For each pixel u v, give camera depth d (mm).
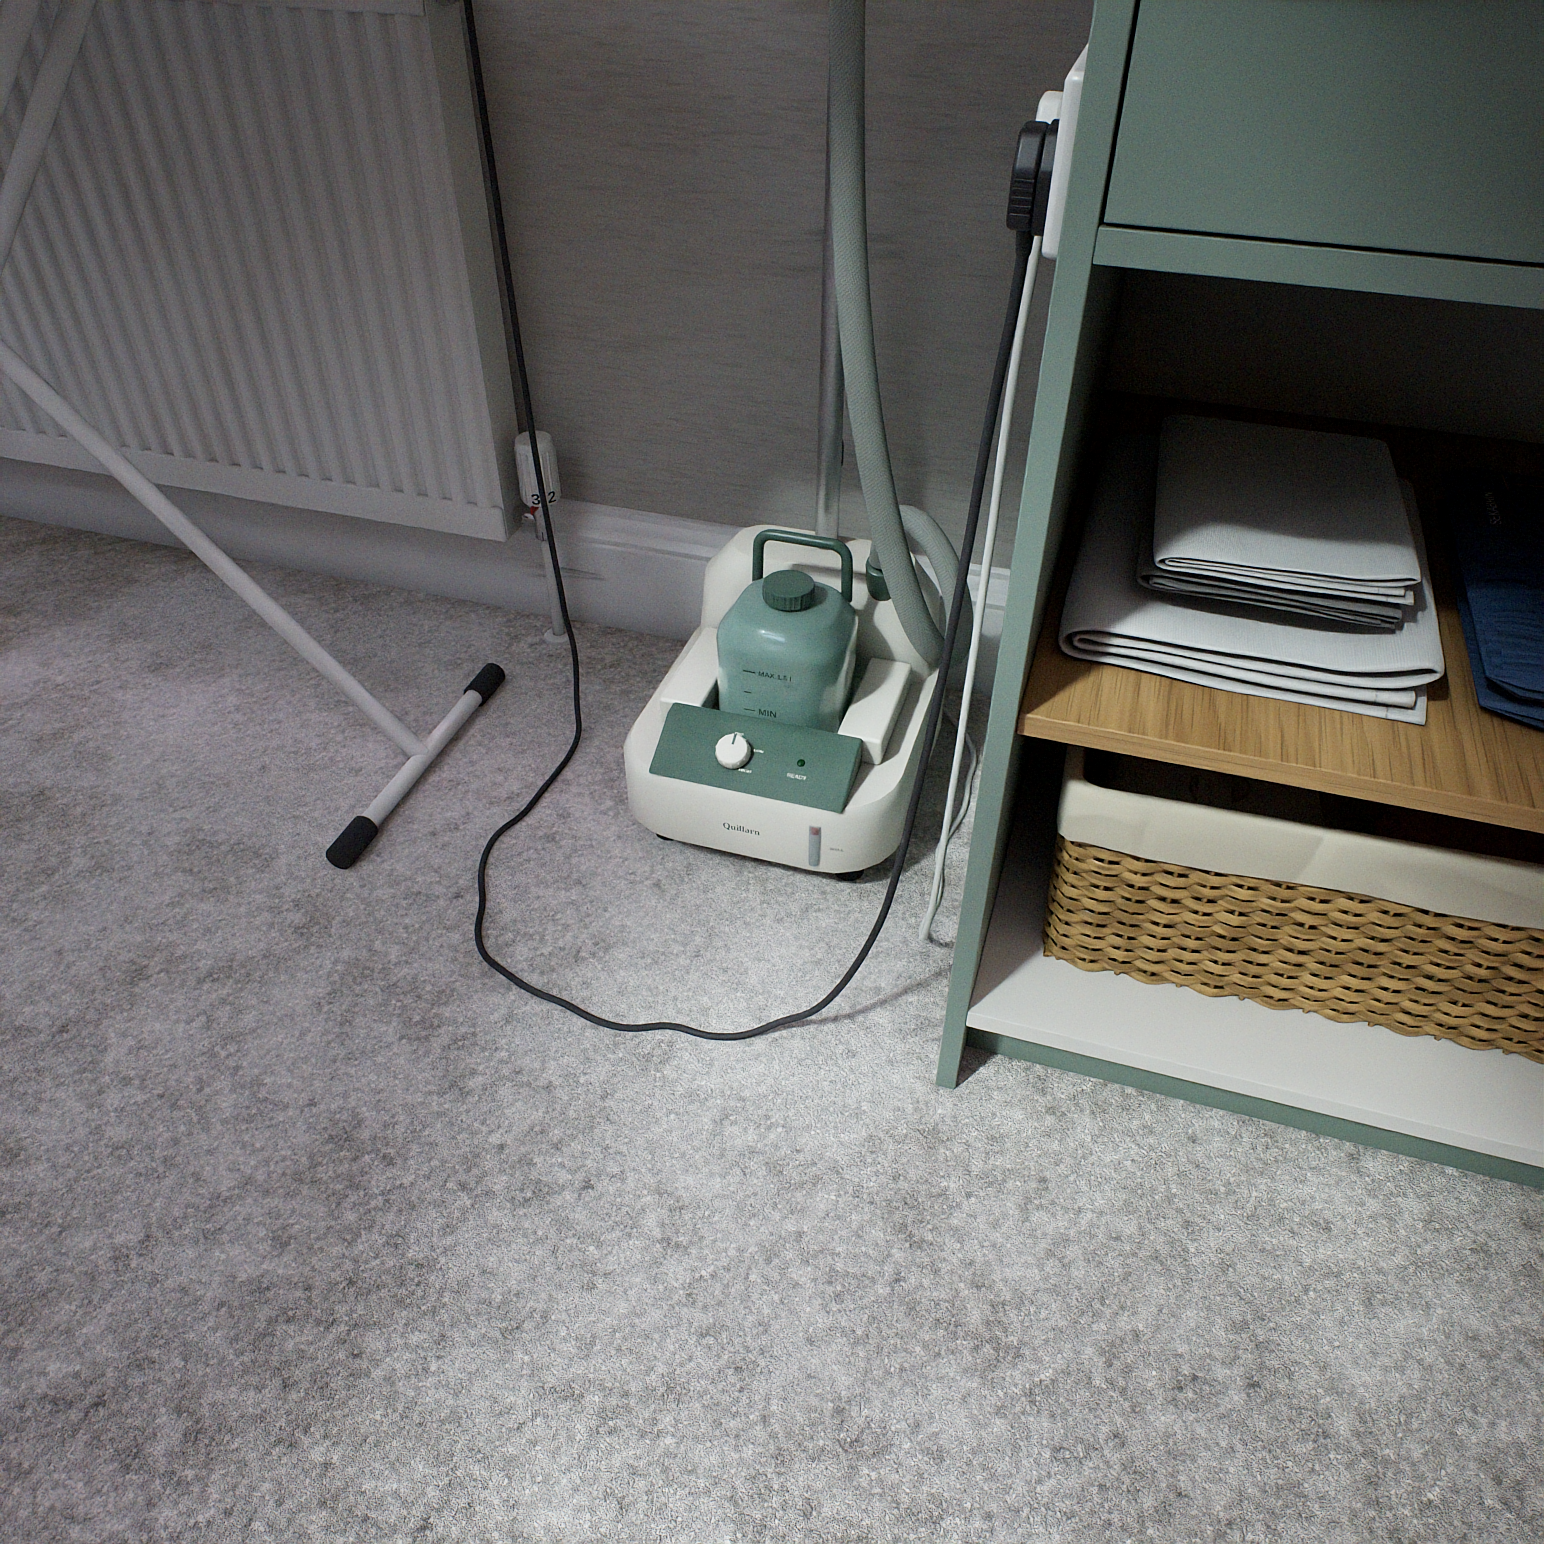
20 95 1315
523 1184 996
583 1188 994
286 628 1315
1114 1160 1015
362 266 1314
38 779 1381
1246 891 924
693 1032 1107
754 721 1220
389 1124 1039
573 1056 1093
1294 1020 992
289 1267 942
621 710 1483
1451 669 851
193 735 1442
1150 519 907
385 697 1501
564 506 1538
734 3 1133
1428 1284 935
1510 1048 956
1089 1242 960
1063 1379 880
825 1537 802
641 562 1541
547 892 1249
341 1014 1128
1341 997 970
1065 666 852
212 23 1203
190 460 1561
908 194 1191
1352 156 554
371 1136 1030
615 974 1166
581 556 1564
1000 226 1184
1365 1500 820
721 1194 990
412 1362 887
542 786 1364
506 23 1205
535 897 1243
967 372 1283
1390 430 1147
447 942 1196
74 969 1168
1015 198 626
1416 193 555
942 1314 915
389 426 1439
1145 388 1206
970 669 929
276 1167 1007
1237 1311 918
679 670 1290
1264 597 830
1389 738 792
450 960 1179
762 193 1232
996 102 1119
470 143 1244
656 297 1335
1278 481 919
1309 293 1109
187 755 1414
